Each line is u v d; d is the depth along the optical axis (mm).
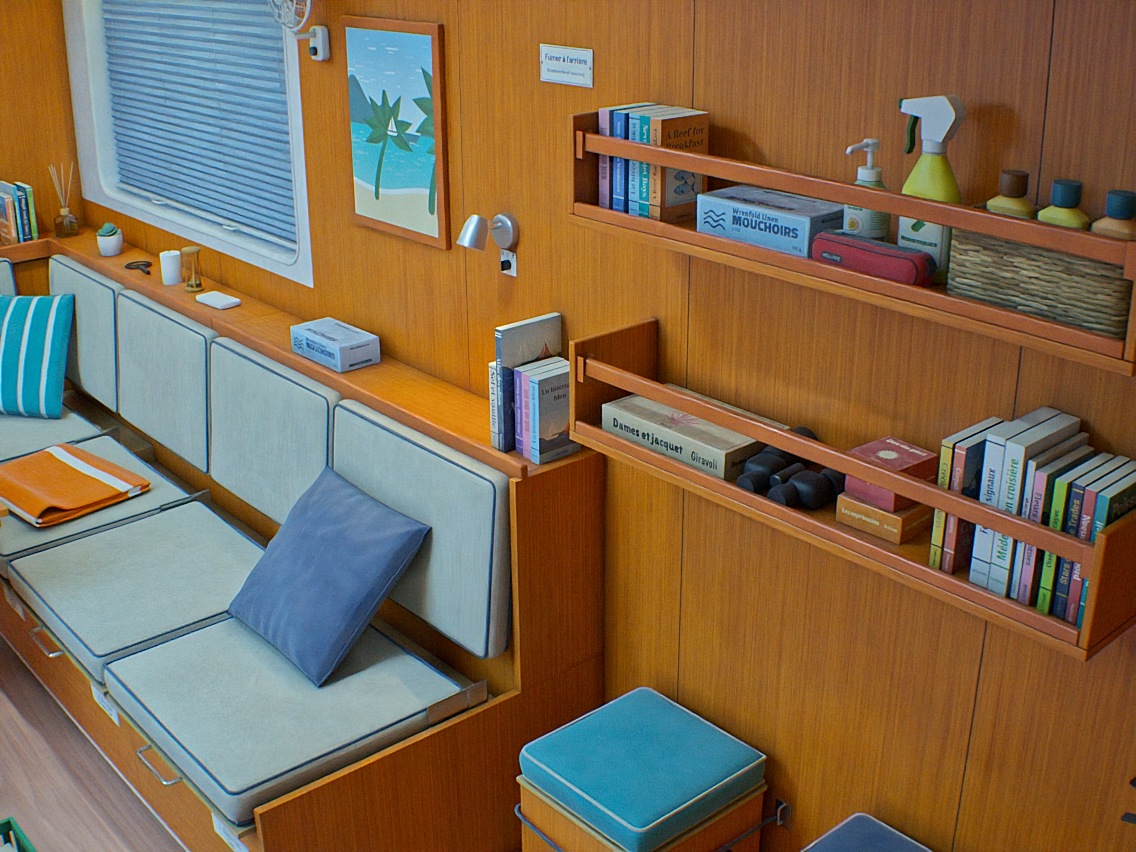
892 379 2101
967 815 2195
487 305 2886
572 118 2213
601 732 2561
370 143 3052
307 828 2445
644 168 2181
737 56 2176
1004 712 2085
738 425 2111
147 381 3738
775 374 2292
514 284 2794
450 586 2717
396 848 2616
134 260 4152
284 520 3231
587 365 2362
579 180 2259
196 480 3884
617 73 2402
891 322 2074
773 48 2114
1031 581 1798
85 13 4221
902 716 2257
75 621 2906
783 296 2234
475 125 2762
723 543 2499
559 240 2646
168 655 2781
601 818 2359
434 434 2765
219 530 3339
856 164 2049
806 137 2110
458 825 2718
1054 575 1765
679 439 2260
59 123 4468
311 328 3253
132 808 2989
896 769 2297
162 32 3896
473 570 2653
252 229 3733
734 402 2385
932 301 1755
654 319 2481
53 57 4386
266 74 3479
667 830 2336
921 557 1953
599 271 2577
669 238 2108
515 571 2634
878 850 2217
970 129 1877
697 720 2601
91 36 4257
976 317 1708
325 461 3047
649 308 2495
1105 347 1574
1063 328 1613
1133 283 1526
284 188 3552
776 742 2521
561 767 2462
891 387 2106
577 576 2748
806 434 2232
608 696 2904
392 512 2784
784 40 2093
